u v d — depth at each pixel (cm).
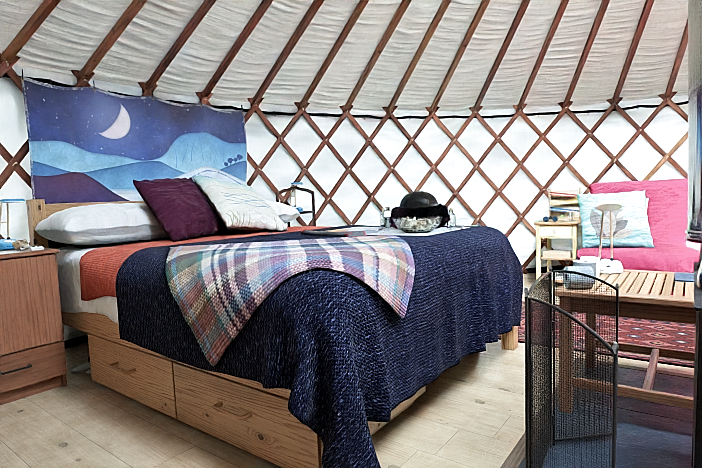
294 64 334.9
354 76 365.2
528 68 381.7
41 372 196.5
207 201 250.8
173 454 146.6
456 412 167.6
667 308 140.5
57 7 218.0
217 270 139.2
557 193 386.7
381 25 320.5
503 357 221.4
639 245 315.6
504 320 207.3
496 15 327.9
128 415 175.3
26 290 191.7
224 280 134.6
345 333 116.1
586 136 421.2
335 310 117.3
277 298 121.0
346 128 406.0
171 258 156.6
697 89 108.7
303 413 112.6
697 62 108.2
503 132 430.3
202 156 317.4
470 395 181.3
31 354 193.4
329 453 113.6
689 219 114.1
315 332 116.7
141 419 171.7
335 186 398.9
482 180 438.9
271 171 373.7
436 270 160.4
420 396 182.5
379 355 126.9
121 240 224.8
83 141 256.4
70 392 199.2
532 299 102.6
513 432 151.6
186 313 142.2
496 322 194.4
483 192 439.7
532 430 105.5
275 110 374.2
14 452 150.2
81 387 204.5
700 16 106.4
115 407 182.8
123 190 275.8
